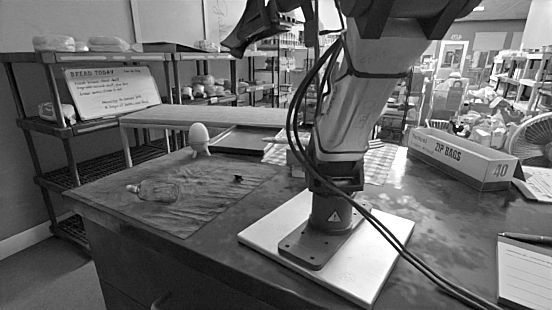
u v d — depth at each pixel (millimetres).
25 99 1906
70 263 1900
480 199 566
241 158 785
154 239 456
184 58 2316
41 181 1946
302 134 1027
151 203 542
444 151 697
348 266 367
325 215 410
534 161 1779
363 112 297
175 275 466
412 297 334
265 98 4391
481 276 366
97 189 596
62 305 1578
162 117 1702
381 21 204
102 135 2422
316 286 350
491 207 536
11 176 1909
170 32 2850
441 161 709
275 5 477
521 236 432
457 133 3432
